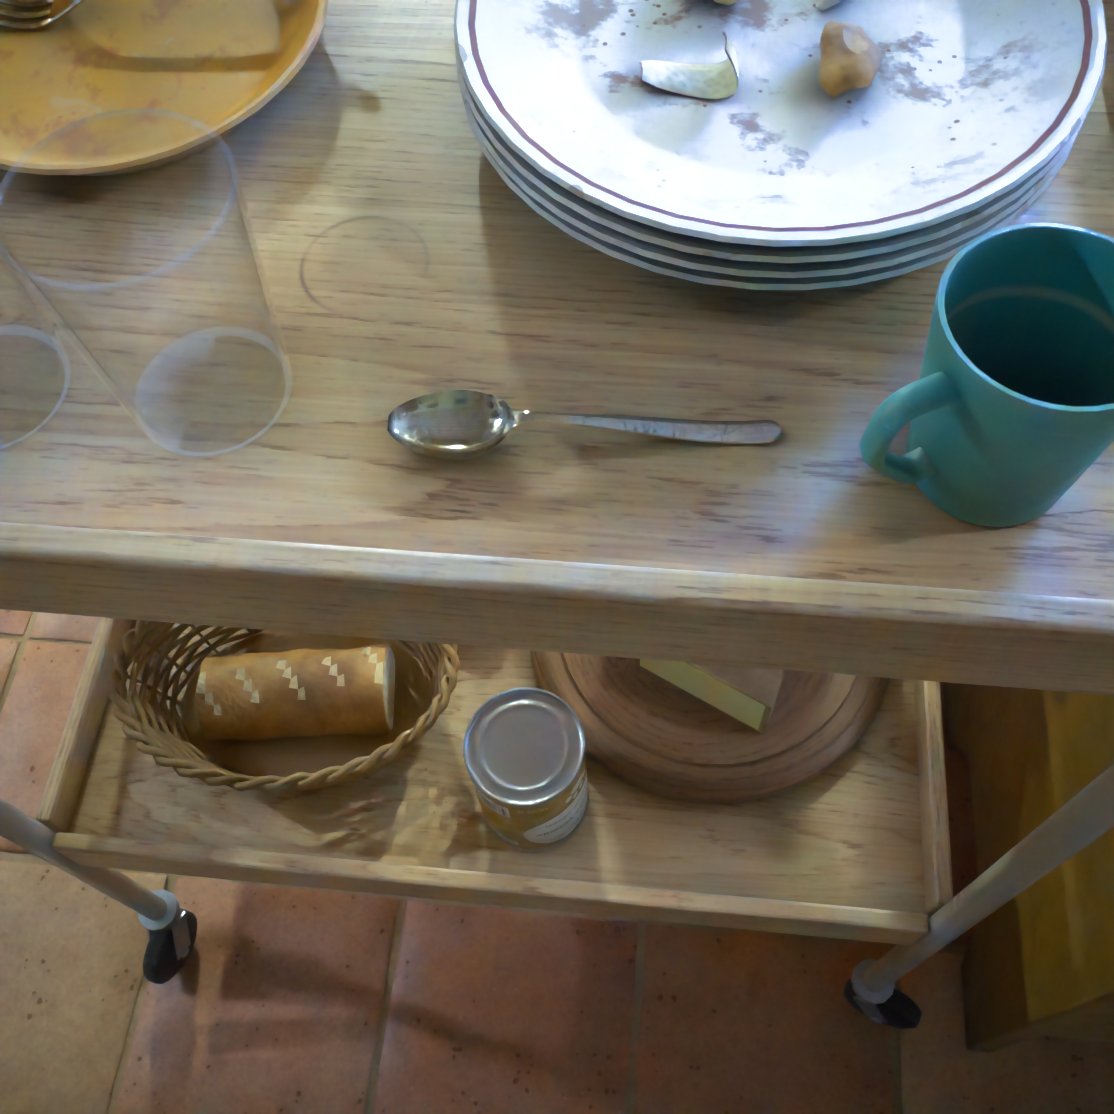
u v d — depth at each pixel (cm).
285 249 46.1
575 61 46.3
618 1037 99.8
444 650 78.1
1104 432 32.7
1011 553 38.1
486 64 44.5
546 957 103.3
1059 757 80.5
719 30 46.8
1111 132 47.2
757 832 77.8
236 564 36.0
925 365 35.5
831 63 43.8
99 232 46.9
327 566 35.8
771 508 39.3
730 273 40.6
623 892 73.6
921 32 46.3
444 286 44.8
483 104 43.0
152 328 44.4
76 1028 102.1
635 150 43.4
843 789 79.0
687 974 102.1
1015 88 43.5
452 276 45.0
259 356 43.5
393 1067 99.4
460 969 103.1
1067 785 78.6
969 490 36.8
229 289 45.2
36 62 51.3
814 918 72.3
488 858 77.8
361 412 42.0
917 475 37.2
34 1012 102.9
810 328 43.0
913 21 46.6
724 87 44.7
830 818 78.1
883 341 42.5
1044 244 35.1
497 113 42.8
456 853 78.0
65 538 36.7
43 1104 99.2
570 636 37.7
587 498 39.8
